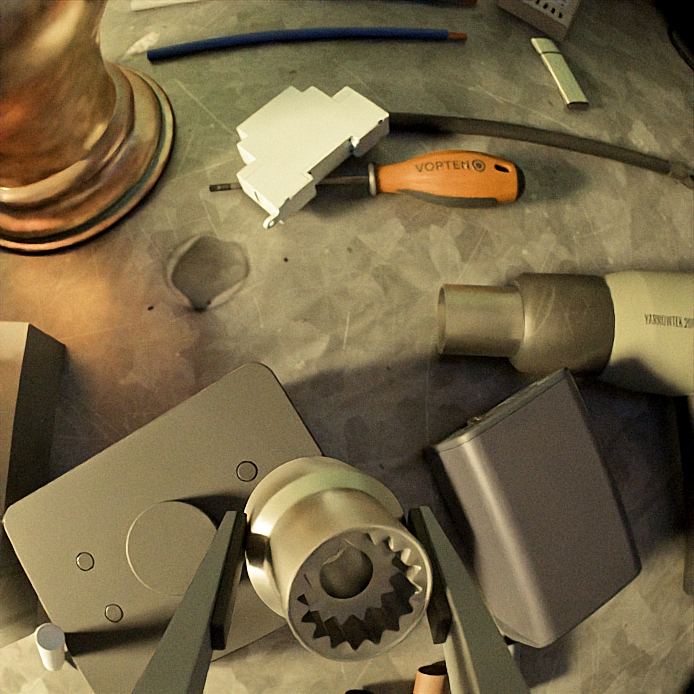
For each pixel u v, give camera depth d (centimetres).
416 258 27.9
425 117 28.3
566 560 16.1
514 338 22.3
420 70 30.2
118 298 31.4
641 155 24.1
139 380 30.0
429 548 8.0
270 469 21.7
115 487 23.0
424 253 27.8
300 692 24.4
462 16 30.4
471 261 27.1
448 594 6.7
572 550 16.2
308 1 33.4
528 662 21.6
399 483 25.8
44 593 22.7
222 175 31.6
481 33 29.8
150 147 31.5
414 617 6.8
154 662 6.1
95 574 22.4
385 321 27.6
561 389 17.6
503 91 28.6
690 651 17.8
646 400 22.7
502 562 17.9
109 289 31.6
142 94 32.5
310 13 33.1
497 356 25.8
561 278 21.4
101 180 31.3
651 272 19.5
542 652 21.5
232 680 25.4
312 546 7.0
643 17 26.5
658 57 25.6
